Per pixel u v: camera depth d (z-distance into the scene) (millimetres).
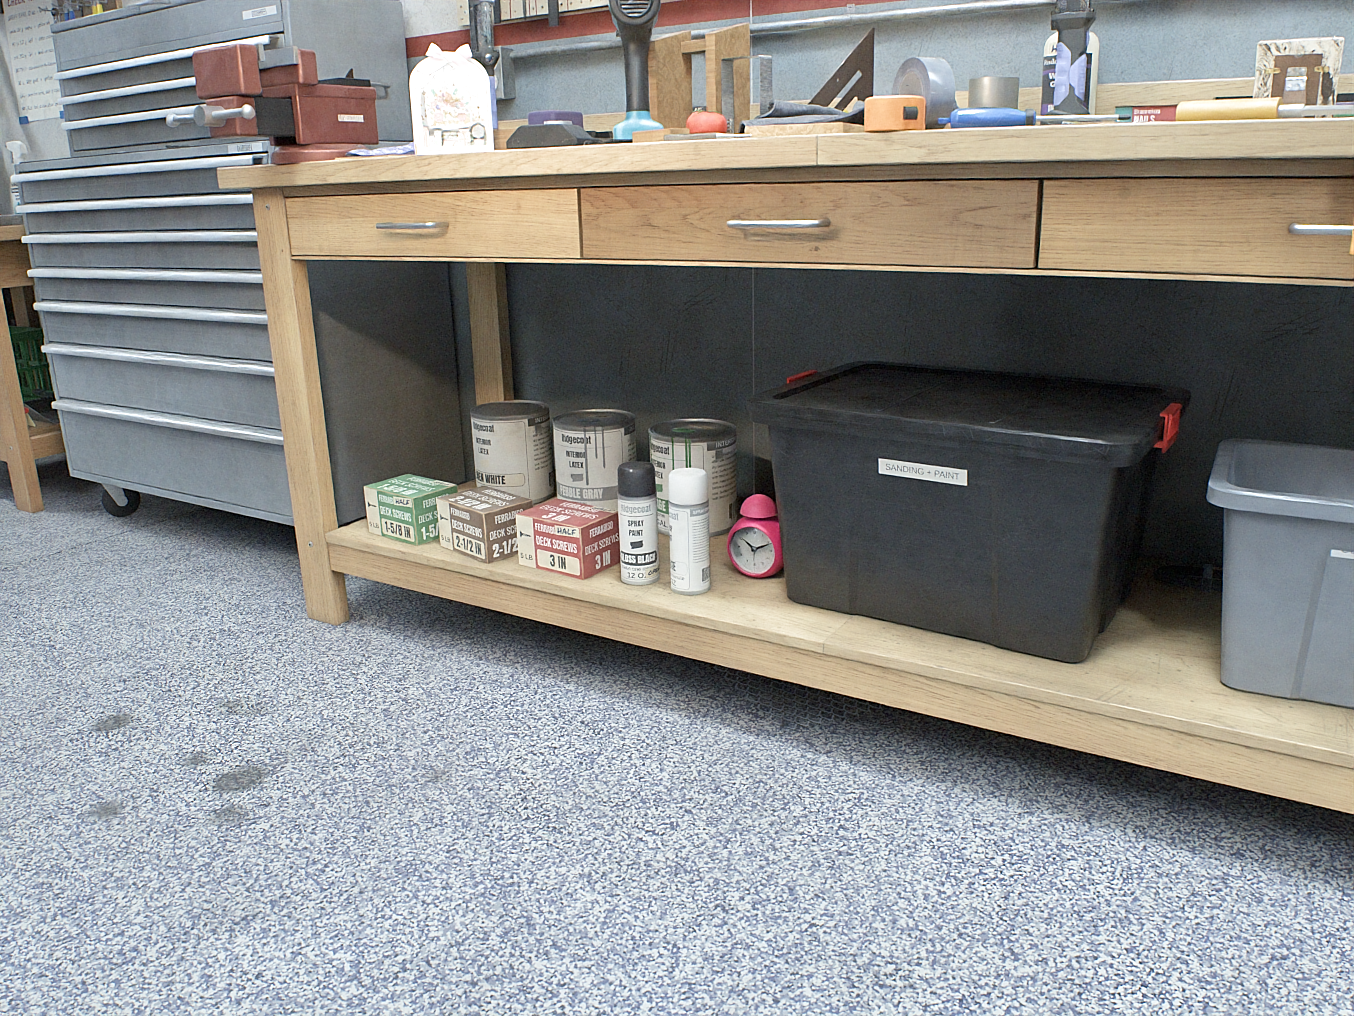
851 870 1335
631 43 1585
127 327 2496
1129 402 1532
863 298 2011
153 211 2326
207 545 2639
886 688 1496
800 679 1569
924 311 1954
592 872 1344
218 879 1340
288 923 1257
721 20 2012
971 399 1576
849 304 2029
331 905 1289
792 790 1516
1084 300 1800
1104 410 1484
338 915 1270
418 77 1597
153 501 3035
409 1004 1126
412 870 1355
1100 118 1228
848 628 1572
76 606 2259
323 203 1833
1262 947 1168
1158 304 1739
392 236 1767
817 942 1208
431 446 2557
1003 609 1462
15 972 1173
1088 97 1600
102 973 1173
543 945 1214
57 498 3092
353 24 2256
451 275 2545
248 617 2182
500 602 1863
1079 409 1493
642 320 2289
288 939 1229
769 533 1738
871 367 1846
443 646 2024
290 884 1329
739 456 2250
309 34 2165
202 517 2871
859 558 1577
